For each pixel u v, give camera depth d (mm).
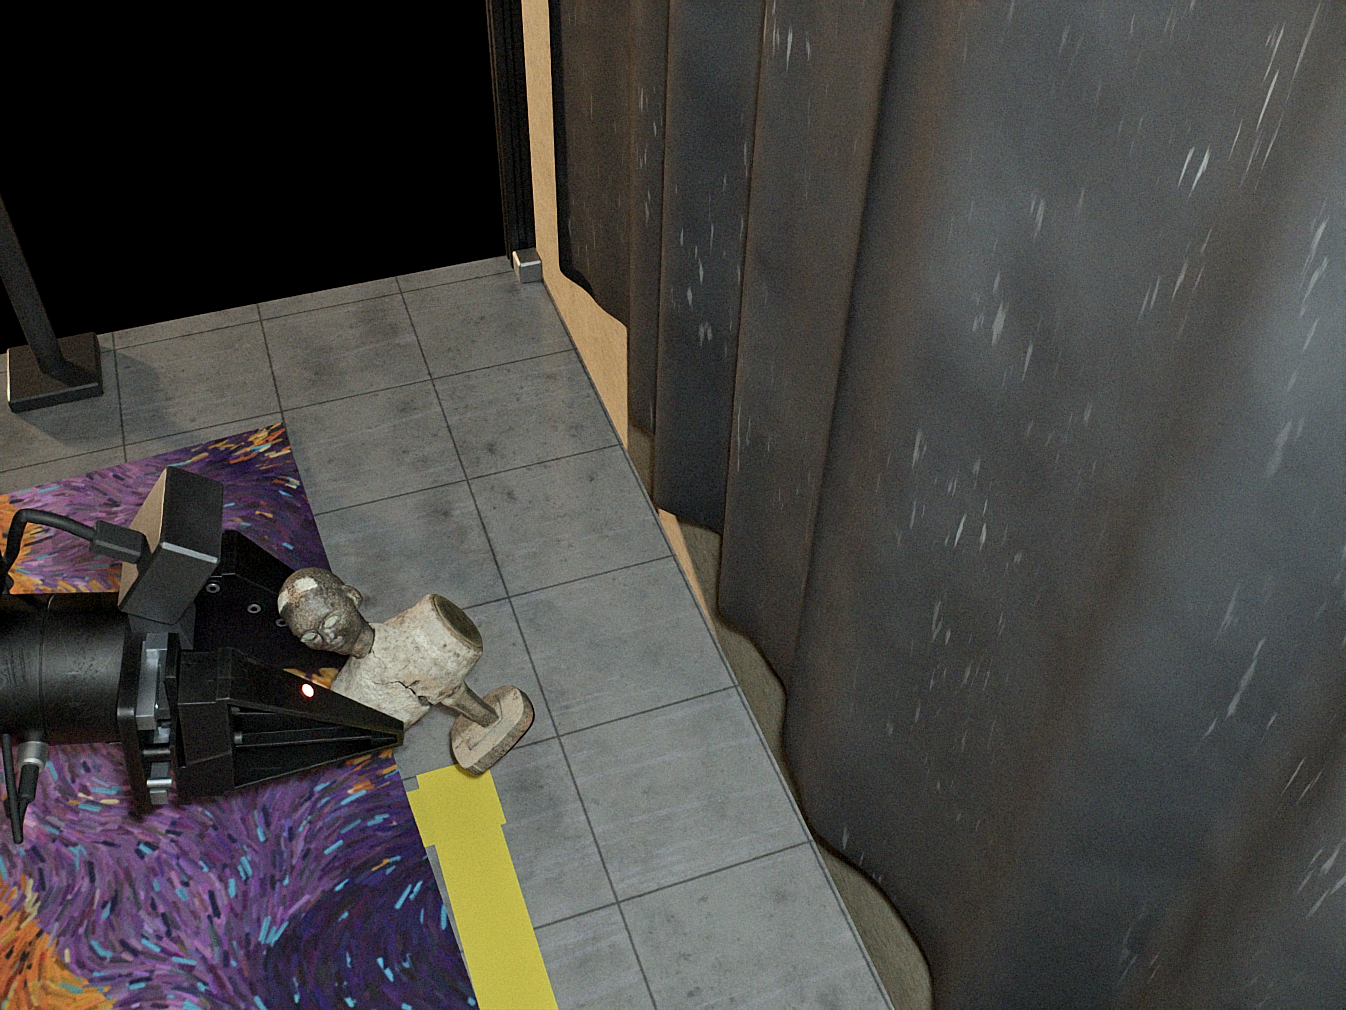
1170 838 423
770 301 603
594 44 827
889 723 583
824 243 548
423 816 685
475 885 659
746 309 621
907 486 492
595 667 754
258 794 689
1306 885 324
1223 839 401
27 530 813
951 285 426
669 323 732
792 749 702
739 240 669
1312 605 335
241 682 516
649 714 732
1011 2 357
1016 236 396
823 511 586
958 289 424
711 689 745
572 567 805
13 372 900
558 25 856
